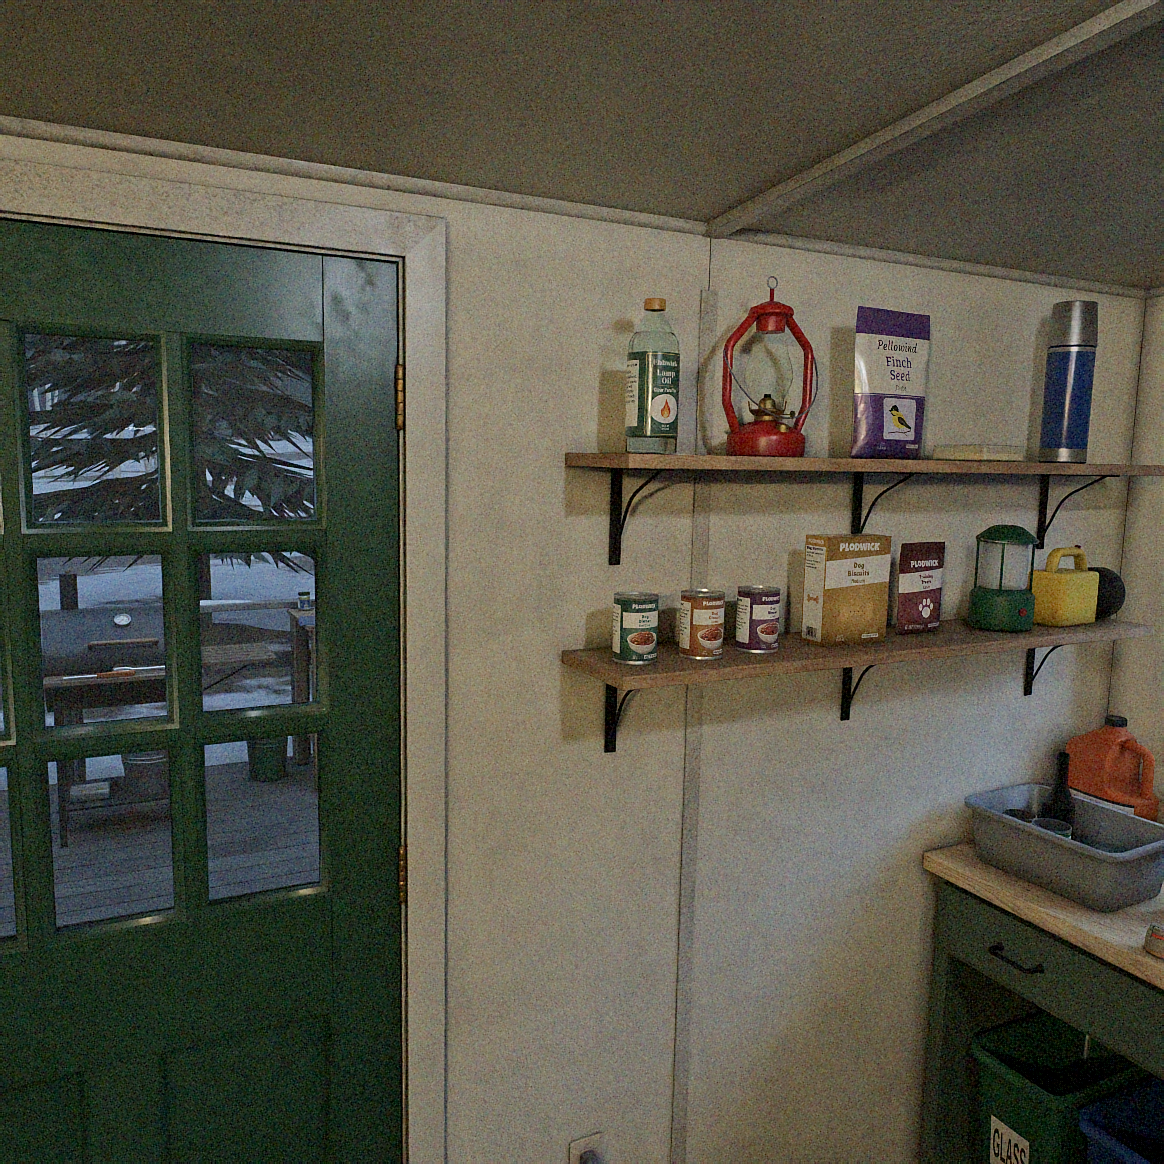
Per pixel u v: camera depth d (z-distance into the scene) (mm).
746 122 1276
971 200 1597
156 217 1299
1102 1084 2042
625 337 1656
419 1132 1652
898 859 2117
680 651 1645
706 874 1881
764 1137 2040
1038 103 1238
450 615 1575
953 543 2072
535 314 1577
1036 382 2125
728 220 1627
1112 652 2364
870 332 1736
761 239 1741
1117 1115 1995
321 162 1378
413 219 1453
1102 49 1101
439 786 1588
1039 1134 2039
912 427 1787
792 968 2015
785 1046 2034
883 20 1028
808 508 1882
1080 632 1961
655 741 1788
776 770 1928
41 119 1220
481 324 1538
